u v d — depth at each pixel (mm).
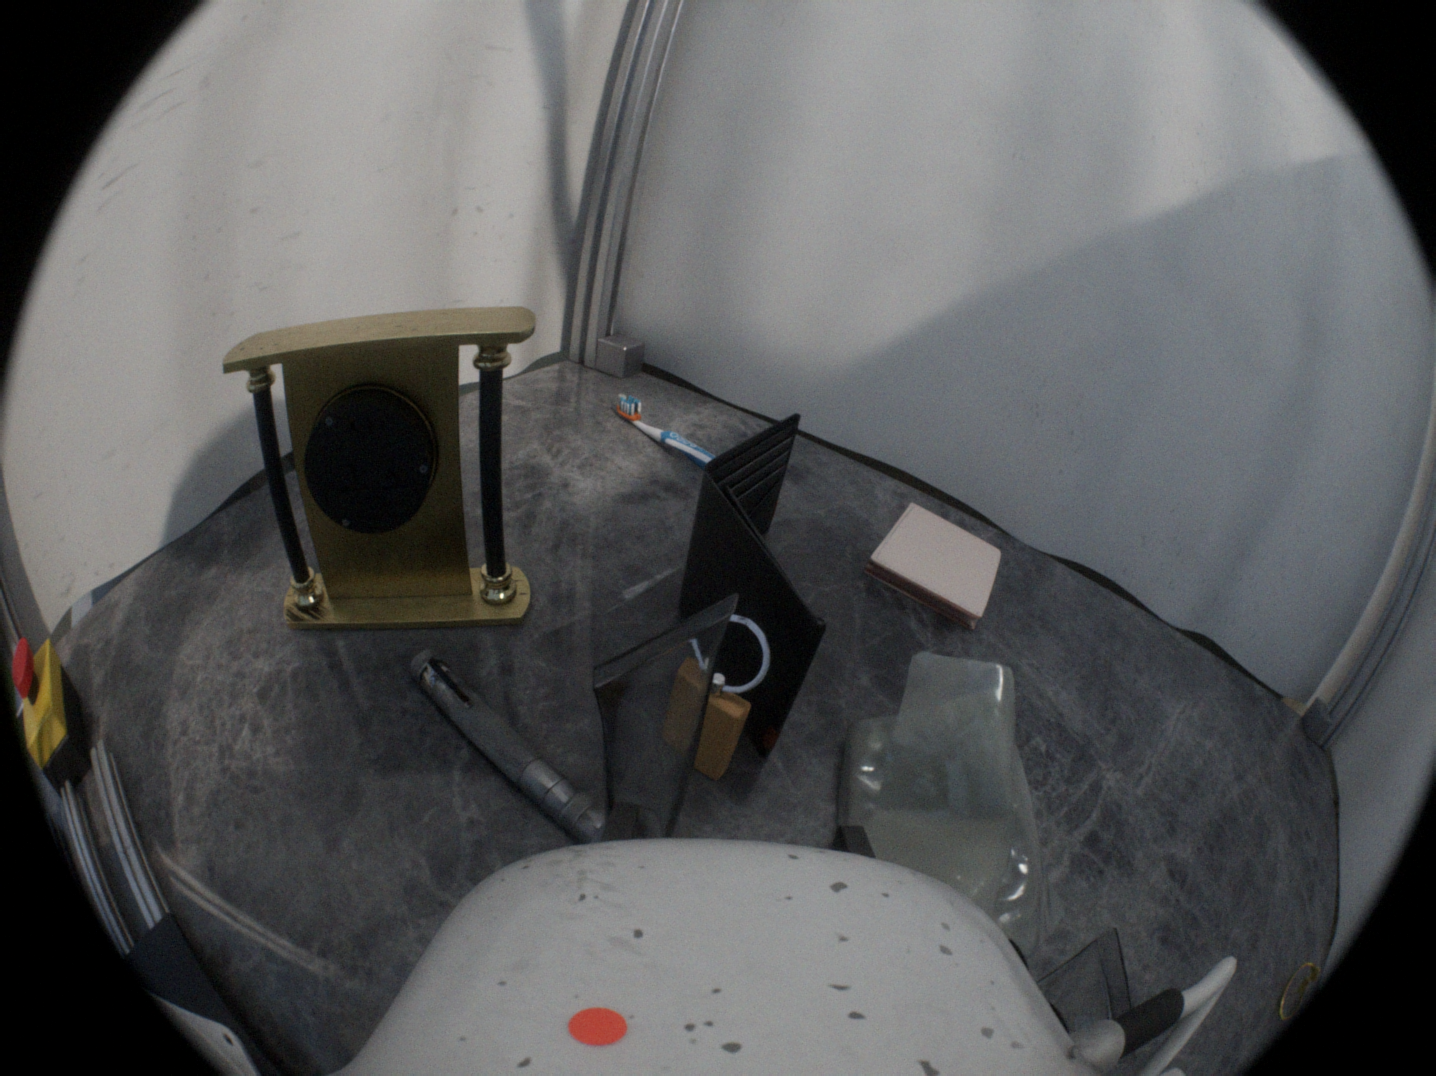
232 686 183
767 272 499
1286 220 186
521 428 456
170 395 198
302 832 146
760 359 545
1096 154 292
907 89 354
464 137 346
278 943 95
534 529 351
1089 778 256
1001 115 331
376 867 151
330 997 89
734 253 509
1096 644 366
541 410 490
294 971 89
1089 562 462
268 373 171
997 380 445
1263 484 315
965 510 549
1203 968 116
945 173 385
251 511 288
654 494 412
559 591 311
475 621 271
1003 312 417
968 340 448
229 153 152
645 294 596
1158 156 252
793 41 365
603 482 412
